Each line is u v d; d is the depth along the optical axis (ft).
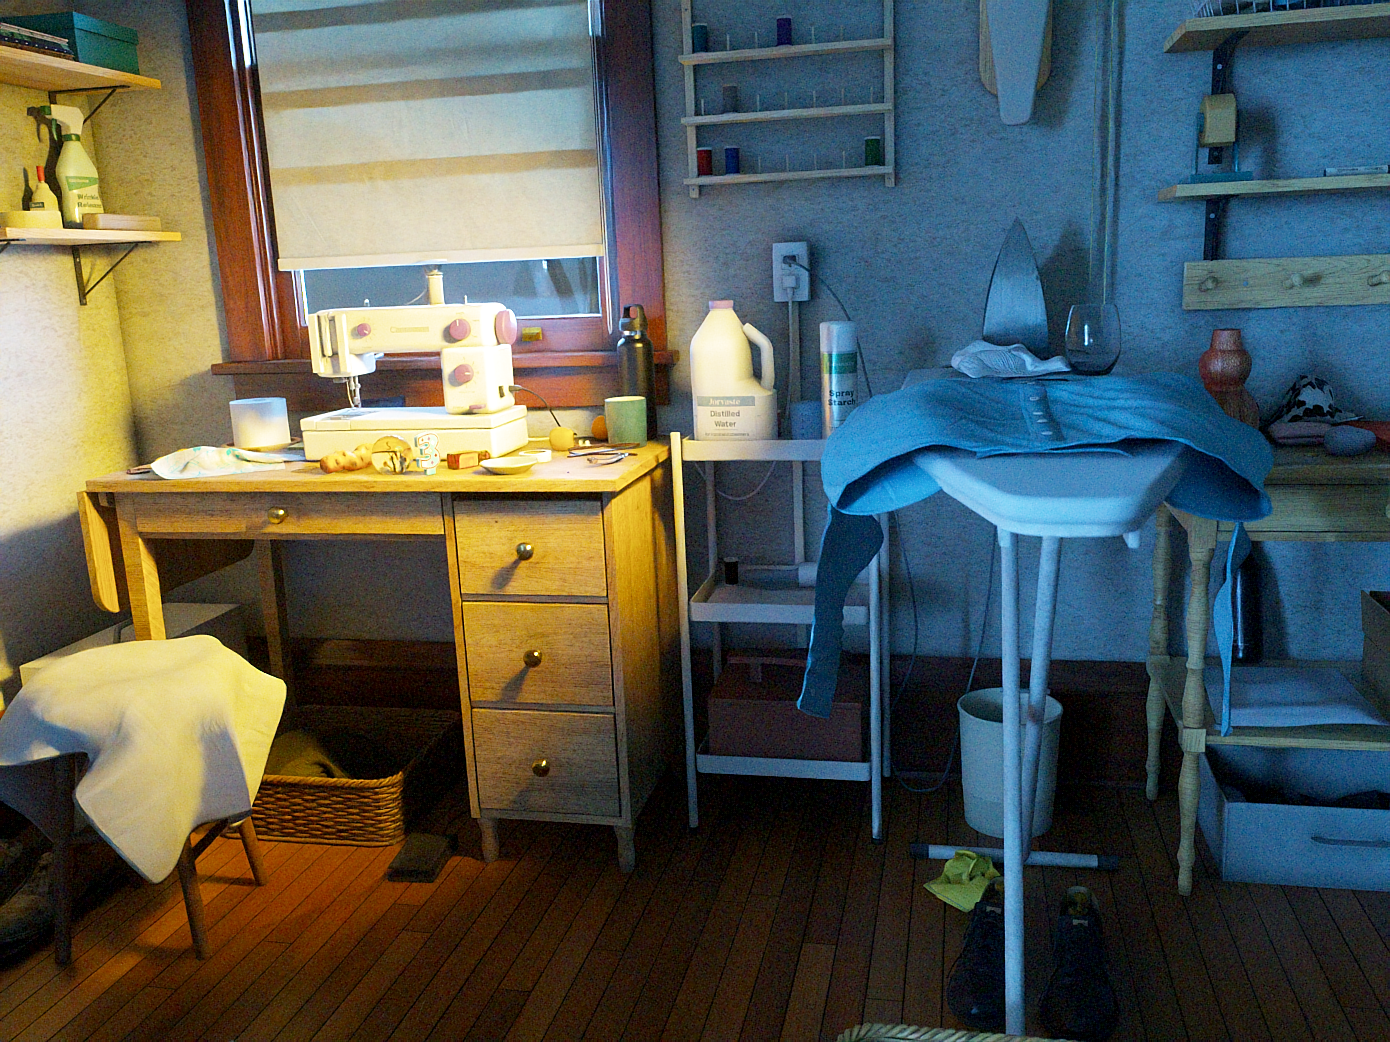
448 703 9.037
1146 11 7.074
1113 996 5.750
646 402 7.797
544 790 7.144
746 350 7.172
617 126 7.822
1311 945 6.171
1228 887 6.761
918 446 3.937
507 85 8.021
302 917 6.861
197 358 8.923
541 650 6.944
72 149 8.193
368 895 7.075
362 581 9.039
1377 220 7.056
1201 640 6.350
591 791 7.078
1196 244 7.293
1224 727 4.900
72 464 8.530
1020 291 6.935
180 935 6.724
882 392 7.896
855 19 7.427
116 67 8.043
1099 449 3.788
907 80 7.440
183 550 8.191
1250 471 4.156
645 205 7.896
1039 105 7.310
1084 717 8.018
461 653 7.068
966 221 7.548
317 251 8.570
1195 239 7.288
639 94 7.747
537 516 6.765
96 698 6.042
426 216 8.339
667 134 7.826
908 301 7.732
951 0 7.286
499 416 7.333
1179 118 7.161
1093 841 7.352
